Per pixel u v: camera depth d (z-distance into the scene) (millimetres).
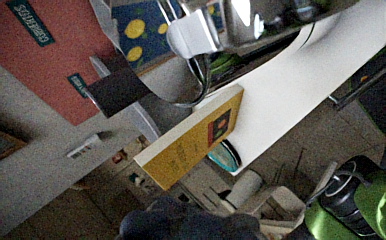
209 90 103
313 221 263
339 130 1359
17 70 373
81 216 2777
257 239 68
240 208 2229
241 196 2662
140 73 118
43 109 498
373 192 172
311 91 256
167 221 82
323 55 212
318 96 254
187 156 347
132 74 226
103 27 452
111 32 463
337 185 245
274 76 284
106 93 207
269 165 2476
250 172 2915
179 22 76
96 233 2788
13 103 416
